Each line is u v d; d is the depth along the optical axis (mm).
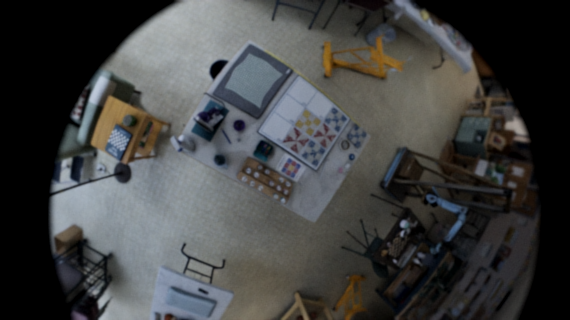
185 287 1352
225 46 1238
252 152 1074
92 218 1366
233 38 1219
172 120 1395
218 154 935
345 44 1533
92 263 1403
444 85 2140
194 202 1795
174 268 1992
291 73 933
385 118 2085
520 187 1789
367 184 2399
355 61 1659
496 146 1839
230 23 1123
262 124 1012
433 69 1953
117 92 816
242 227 2085
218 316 1592
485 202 3576
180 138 778
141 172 1465
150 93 1189
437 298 3503
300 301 2570
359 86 1812
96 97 649
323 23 1354
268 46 1361
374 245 2267
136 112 856
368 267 3132
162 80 1180
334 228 2508
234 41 1238
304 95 1007
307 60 1535
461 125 2486
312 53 1509
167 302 1335
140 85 1107
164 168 1549
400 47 1679
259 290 2542
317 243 2517
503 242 2809
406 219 1905
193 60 1203
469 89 2364
